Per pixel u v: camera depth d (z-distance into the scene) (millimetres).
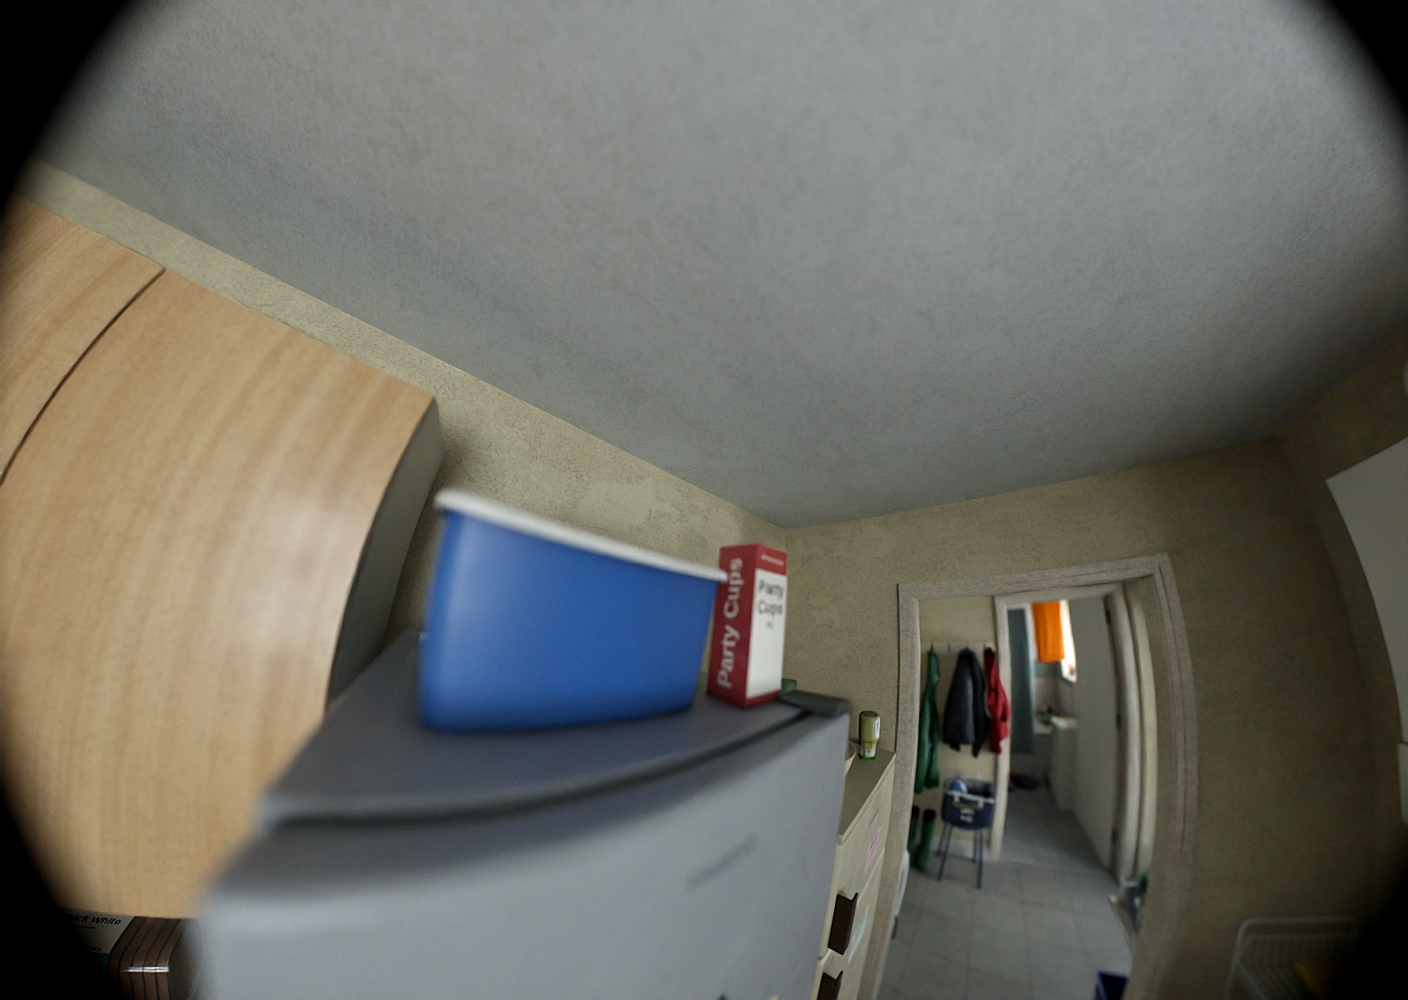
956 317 362
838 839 412
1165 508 465
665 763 208
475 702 175
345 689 201
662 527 964
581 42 110
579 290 392
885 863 638
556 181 236
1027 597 1585
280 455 156
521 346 499
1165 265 151
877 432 686
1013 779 1776
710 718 325
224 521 104
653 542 925
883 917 532
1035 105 101
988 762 1348
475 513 195
